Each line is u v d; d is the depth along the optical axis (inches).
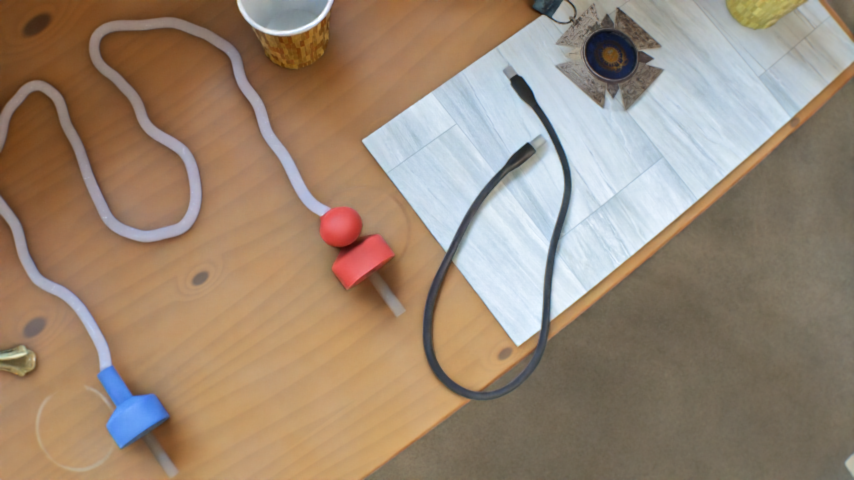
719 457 52.75
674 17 26.96
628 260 24.95
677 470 52.60
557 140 25.54
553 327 24.45
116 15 27.22
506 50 26.64
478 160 25.69
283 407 23.90
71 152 25.97
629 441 53.20
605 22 26.87
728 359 54.52
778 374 54.16
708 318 55.30
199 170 25.79
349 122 26.16
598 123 25.98
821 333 54.85
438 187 25.47
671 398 53.90
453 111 26.11
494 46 26.81
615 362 54.62
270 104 26.34
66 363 24.22
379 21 27.06
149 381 24.09
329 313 24.61
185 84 26.54
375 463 23.45
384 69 26.62
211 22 27.11
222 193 25.59
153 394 23.04
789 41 26.75
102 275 24.93
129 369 24.19
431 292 24.49
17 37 27.07
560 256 24.88
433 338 24.40
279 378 24.12
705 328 55.12
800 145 58.57
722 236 56.82
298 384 24.07
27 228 25.33
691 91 26.26
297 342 24.39
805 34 26.83
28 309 24.65
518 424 53.64
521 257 24.89
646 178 25.50
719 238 56.78
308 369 24.18
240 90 26.47
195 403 23.93
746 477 52.33
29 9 27.34
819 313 55.23
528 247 24.96
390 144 25.84
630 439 53.23
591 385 54.24
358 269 23.15
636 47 26.57
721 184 25.56
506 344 24.33
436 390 24.00
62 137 26.11
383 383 24.07
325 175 25.72
